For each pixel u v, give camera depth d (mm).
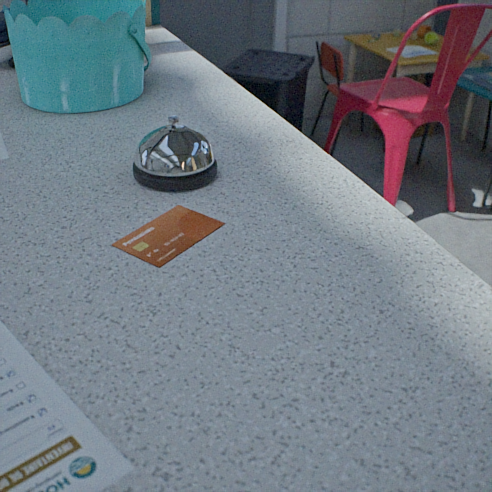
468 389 380
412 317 440
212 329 425
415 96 2282
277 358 402
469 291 467
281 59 2462
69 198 577
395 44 2867
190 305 447
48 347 405
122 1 833
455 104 3196
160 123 736
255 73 2278
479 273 2080
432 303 454
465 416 361
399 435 349
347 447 342
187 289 463
